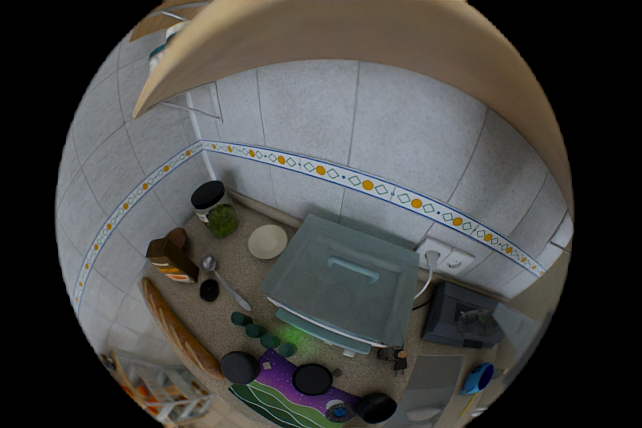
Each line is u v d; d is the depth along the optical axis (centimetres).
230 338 27.7
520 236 13.9
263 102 27.4
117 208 23.2
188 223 51.4
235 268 41.0
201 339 25.7
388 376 21.3
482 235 21.2
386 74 15.5
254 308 33.9
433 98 14.3
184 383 33.7
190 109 25.8
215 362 21.2
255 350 26.6
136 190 29.4
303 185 38.4
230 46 5.5
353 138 25.1
